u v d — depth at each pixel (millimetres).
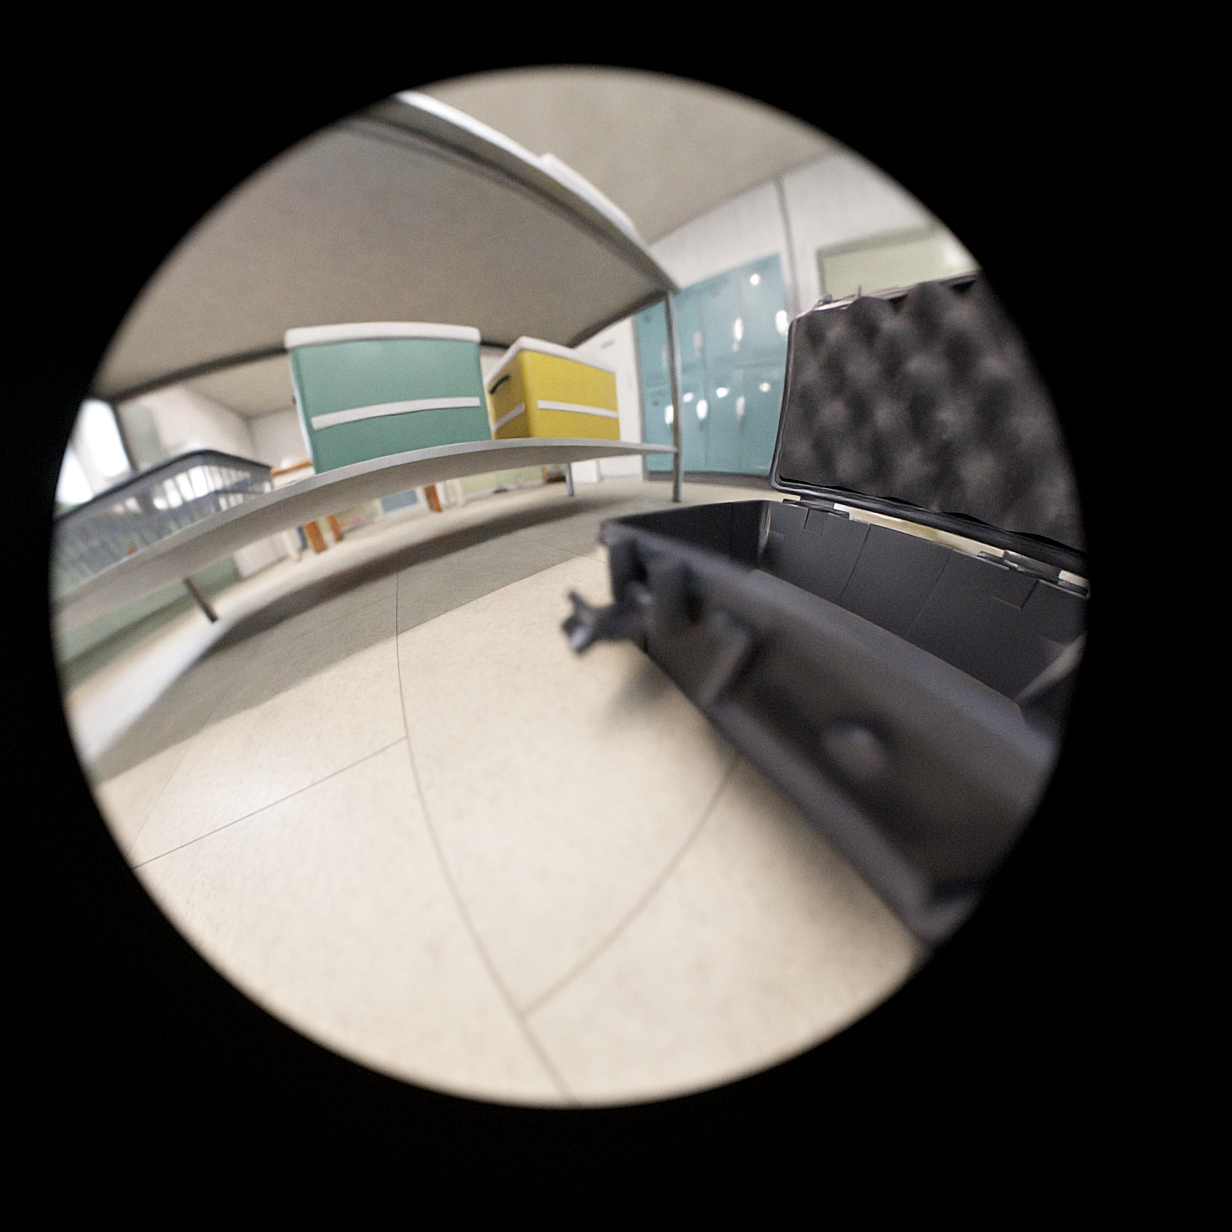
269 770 70
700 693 82
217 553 228
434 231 172
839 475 136
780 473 199
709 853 54
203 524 98
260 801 51
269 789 60
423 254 222
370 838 59
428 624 240
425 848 62
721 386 1206
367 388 282
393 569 463
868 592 124
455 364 369
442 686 158
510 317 570
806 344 122
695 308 983
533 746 115
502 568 371
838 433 129
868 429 102
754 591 56
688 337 1159
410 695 149
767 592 53
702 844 58
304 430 240
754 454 1276
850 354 89
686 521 174
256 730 92
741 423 1243
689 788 82
